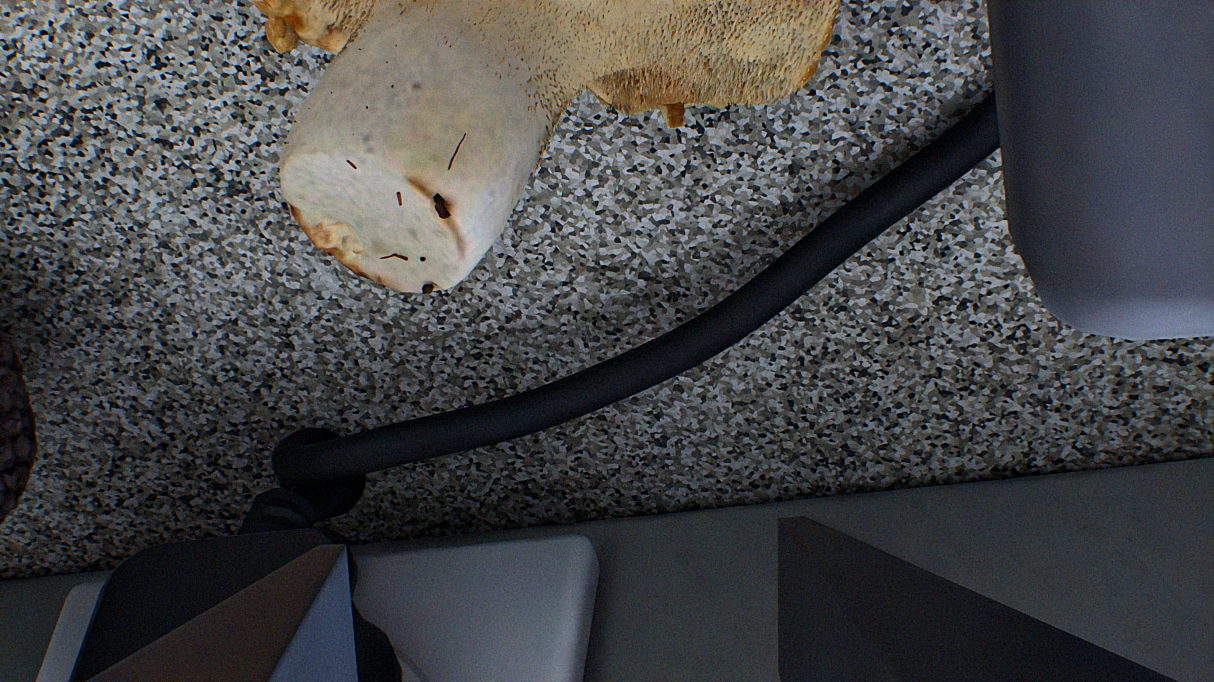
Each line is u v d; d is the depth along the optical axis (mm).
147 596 356
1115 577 365
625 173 359
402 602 382
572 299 375
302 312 382
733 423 387
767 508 393
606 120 354
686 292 372
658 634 378
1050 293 196
